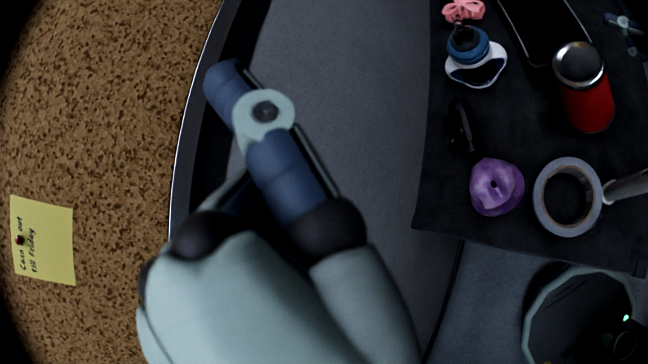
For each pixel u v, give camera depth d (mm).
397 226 498
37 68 63
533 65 235
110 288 135
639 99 112
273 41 241
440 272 822
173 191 177
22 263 64
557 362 412
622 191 120
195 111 182
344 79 332
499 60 290
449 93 384
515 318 752
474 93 346
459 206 358
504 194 225
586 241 190
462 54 269
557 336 453
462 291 987
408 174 505
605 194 165
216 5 172
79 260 114
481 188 242
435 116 405
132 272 153
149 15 129
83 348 100
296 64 270
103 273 131
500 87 309
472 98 350
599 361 226
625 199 144
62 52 79
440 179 390
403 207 507
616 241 149
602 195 157
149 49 140
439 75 400
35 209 80
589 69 121
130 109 141
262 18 224
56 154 95
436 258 747
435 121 405
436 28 403
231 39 206
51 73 76
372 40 368
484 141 332
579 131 191
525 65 270
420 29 501
